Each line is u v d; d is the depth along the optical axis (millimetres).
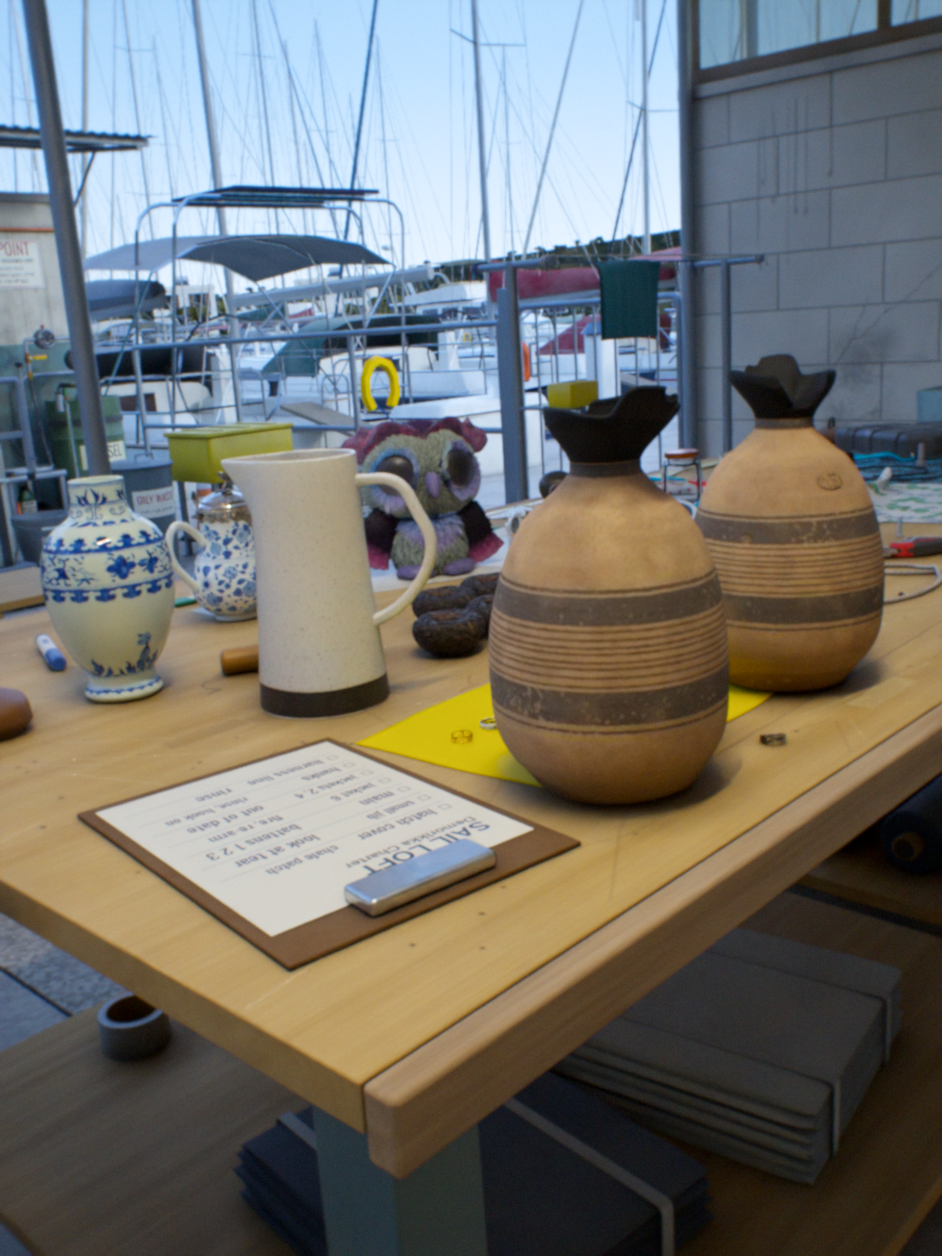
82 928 746
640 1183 1217
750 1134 1326
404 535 1704
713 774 919
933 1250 1478
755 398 1061
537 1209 1193
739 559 1048
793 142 4727
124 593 1156
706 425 5285
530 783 922
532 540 838
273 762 996
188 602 1638
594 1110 1336
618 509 820
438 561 1703
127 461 6111
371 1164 662
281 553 1088
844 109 4561
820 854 854
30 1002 2183
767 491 1038
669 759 833
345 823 862
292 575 1089
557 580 815
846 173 4611
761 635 1050
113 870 821
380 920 718
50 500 8016
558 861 789
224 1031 650
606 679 809
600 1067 1435
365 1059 588
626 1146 1275
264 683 1135
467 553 1744
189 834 861
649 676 810
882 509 1998
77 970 2284
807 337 4870
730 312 4908
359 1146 666
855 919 1852
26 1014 2144
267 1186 1286
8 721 1105
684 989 1519
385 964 675
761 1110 1306
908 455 2596
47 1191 1371
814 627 1039
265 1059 626
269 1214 1294
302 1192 1239
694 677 825
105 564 1146
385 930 713
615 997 681
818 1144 1301
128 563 1155
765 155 4818
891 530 1833
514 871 773
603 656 806
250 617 1532
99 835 882
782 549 1030
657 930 705
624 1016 1468
